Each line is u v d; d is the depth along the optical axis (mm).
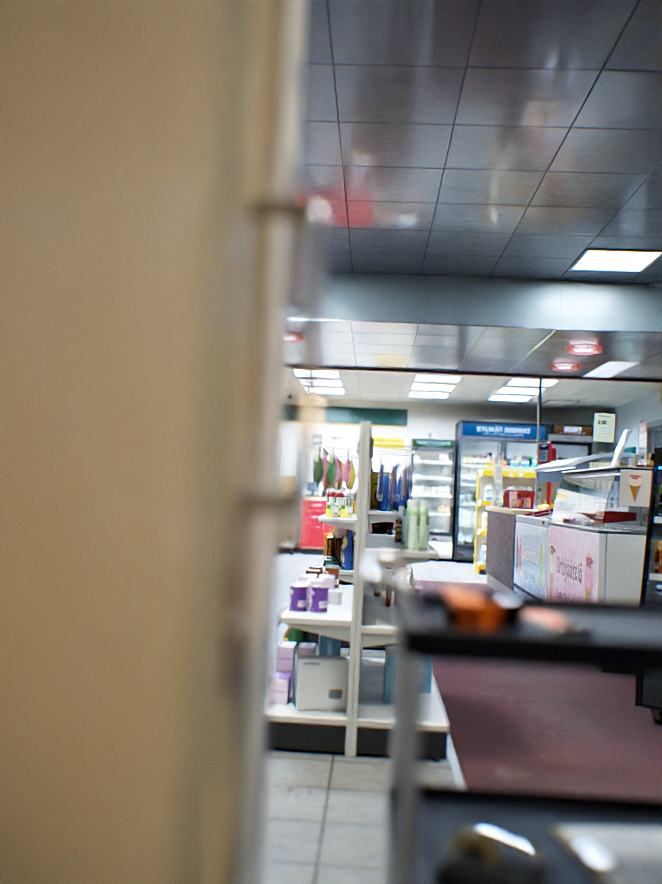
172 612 551
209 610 679
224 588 745
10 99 283
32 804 329
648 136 4446
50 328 326
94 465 384
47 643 337
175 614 560
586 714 4109
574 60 3715
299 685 3400
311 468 787
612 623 1377
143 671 485
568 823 1410
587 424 13748
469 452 13756
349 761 3223
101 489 396
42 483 325
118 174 400
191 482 591
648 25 3417
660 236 6086
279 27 886
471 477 13732
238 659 851
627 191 5241
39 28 304
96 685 401
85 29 349
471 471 13737
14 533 302
